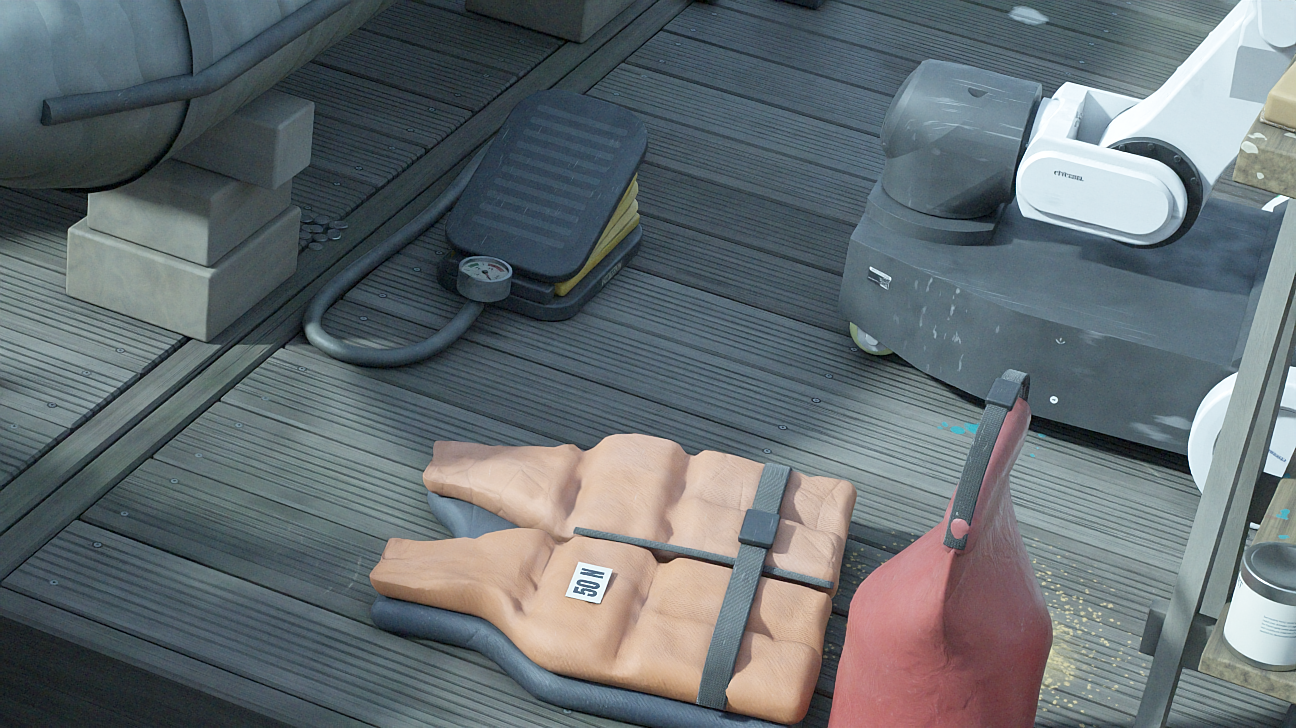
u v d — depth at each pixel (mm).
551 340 3512
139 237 3379
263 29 3072
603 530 3020
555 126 3662
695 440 3352
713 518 3051
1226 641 2628
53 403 3240
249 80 3099
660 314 3607
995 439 2556
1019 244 3525
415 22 4297
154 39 2909
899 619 2639
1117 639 3103
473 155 3930
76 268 3424
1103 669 3050
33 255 3528
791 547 3026
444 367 3423
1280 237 2588
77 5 2849
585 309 3593
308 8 3142
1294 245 2585
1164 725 2766
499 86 4136
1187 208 3420
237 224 3394
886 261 3459
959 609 2597
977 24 4578
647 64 4271
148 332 3405
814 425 3416
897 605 2648
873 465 3353
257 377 3346
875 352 3577
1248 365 2621
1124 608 3160
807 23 4488
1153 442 3392
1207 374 3332
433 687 2871
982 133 3451
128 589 2949
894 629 2645
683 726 2840
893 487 3318
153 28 2906
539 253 3544
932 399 3509
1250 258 3575
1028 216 3460
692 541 3023
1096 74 4468
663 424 3374
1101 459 3435
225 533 3060
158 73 2924
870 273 3479
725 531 3037
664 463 3139
